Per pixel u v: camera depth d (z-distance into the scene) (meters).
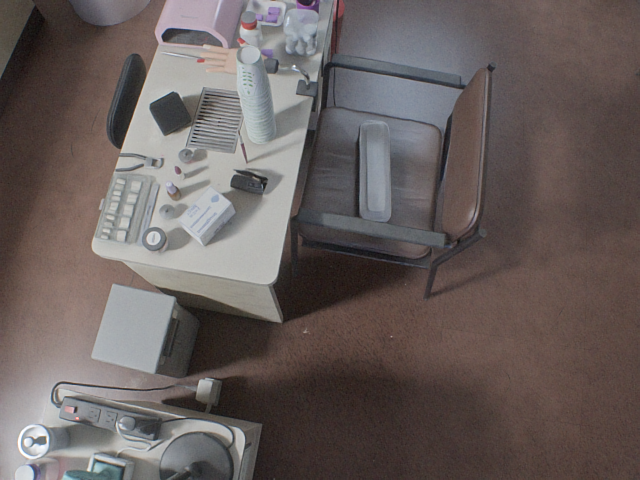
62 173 2.190
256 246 1.291
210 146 1.380
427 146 1.722
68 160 2.209
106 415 1.128
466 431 1.863
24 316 1.991
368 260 2.070
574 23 2.465
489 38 2.422
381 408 1.891
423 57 2.380
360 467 1.825
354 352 1.957
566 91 2.332
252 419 1.878
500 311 2.005
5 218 2.124
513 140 2.244
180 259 1.280
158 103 1.312
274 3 1.506
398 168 1.690
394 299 2.021
